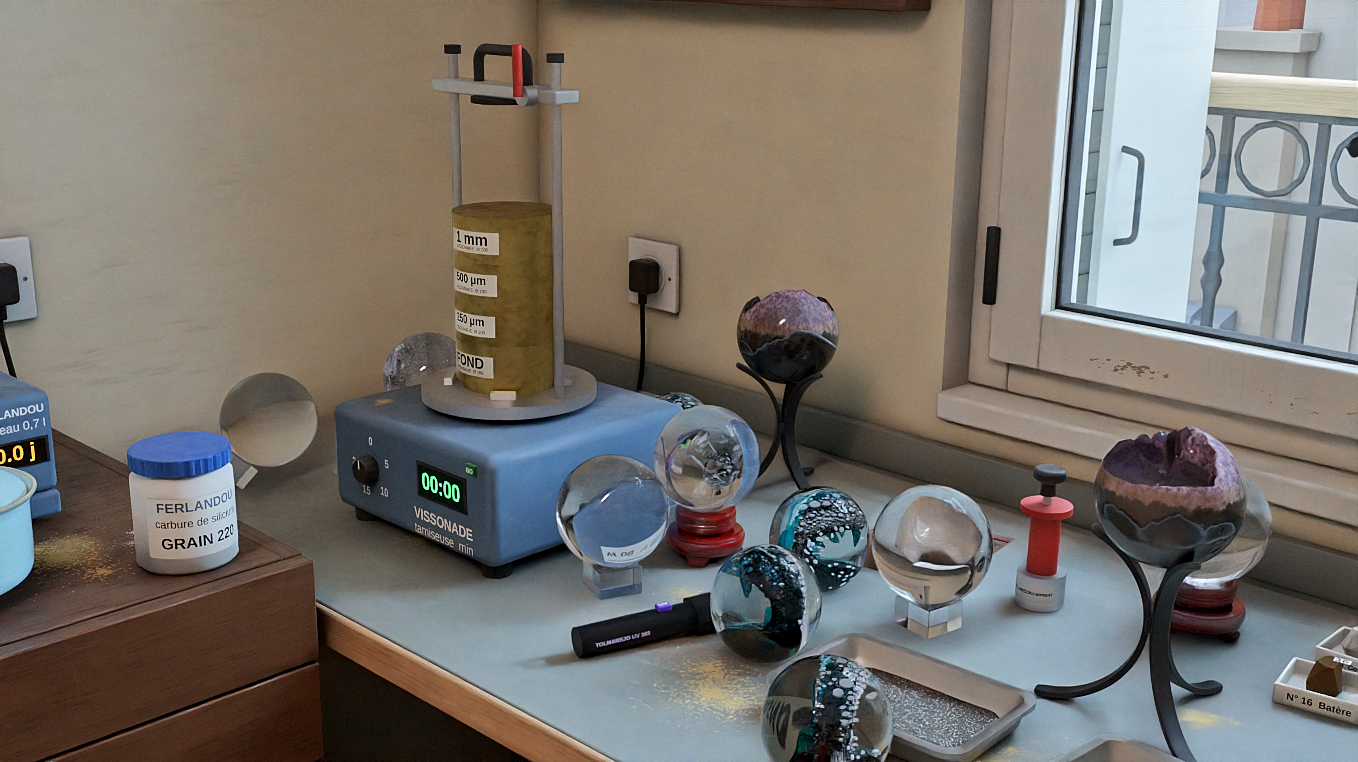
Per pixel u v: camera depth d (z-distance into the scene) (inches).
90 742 45.48
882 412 66.03
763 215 68.74
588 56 74.85
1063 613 51.74
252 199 67.54
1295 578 53.62
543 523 54.36
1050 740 43.42
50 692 44.00
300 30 67.60
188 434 49.63
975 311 63.79
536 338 56.34
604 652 48.49
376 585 53.41
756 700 45.43
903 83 62.05
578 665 47.60
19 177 60.12
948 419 63.07
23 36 59.18
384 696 78.61
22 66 59.37
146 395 65.78
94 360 63.80
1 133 59.30
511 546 53.47
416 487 55.41
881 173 63.67
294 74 67.81
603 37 73.86
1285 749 43.12
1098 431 58.37
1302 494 53.03
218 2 64.59
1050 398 62.02
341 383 72.85
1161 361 57.31
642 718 44.37
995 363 63.58
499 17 75.26
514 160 77.72
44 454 51.50
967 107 60.86
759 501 61.89
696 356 73.47
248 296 68.35
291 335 70.35
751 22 67.11
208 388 67.84
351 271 72.00
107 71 61.78
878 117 63.25
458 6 73.38
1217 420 57.12
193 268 66.17
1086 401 60.88
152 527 47.65
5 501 44.88
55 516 53.05
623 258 75.81
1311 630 50.70
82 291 62.84
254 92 66.59
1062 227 60.35
